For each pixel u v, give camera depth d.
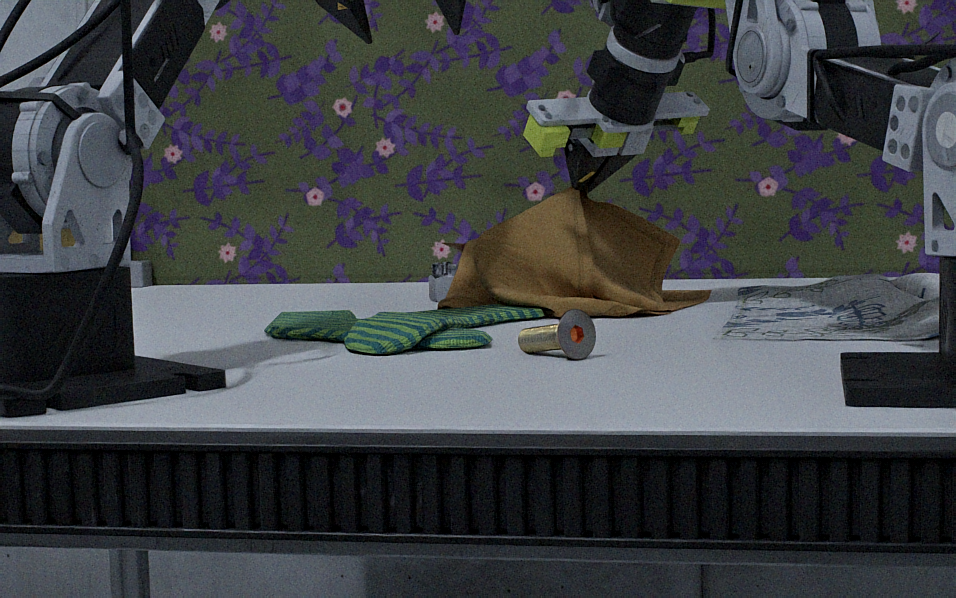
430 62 1.453
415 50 1.455
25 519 0.669
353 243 1.487
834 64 0.810
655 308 1.122
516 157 1.448
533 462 0.623
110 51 0.833
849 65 0.802
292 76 1.480
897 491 0.594
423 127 1.462
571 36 1.426
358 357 0.903
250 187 1.500
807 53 0.821
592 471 0.617
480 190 1.458
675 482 0.613
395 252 1.480
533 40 1.433
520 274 1.138
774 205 1.409
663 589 1.956
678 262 1.431
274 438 0.652
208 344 0.991
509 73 1.441
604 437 0.635
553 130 1.088
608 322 1.064
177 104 1.505
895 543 0.596
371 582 2.037
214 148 1.503
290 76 1.480
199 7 0.874
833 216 1.400
